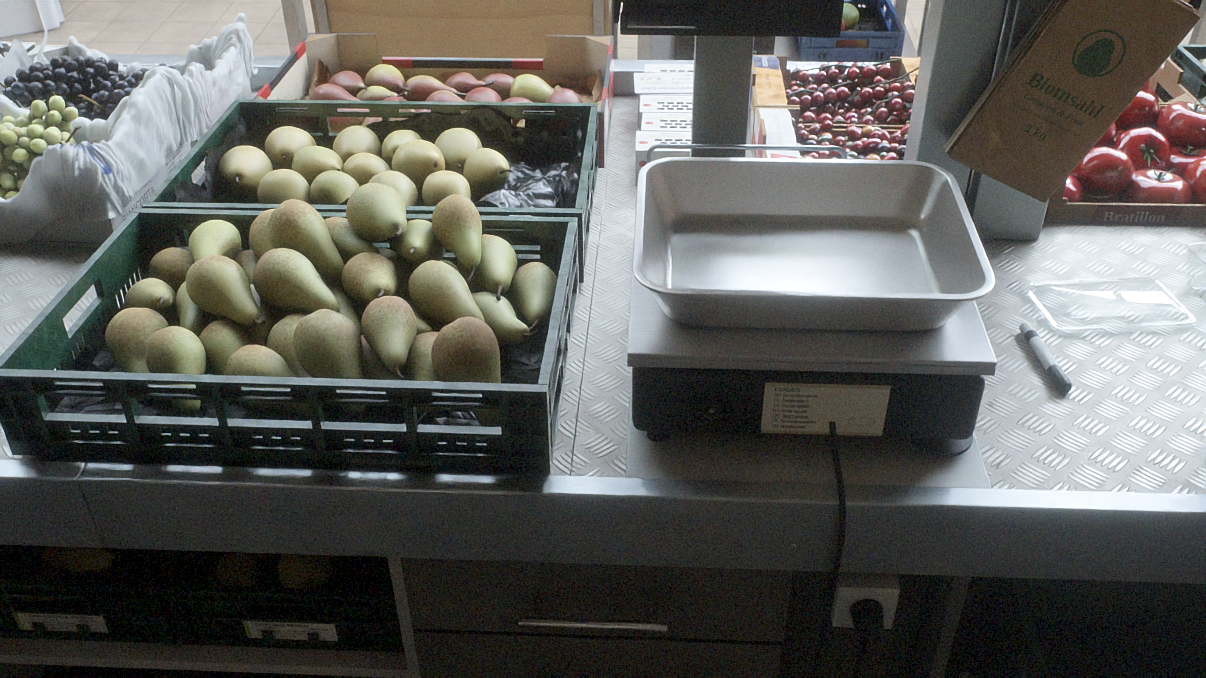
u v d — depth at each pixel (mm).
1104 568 1217
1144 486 1213
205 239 1460
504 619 1351
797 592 1417
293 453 1232
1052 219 1731
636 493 1193
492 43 3314
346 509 1224
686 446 1265
